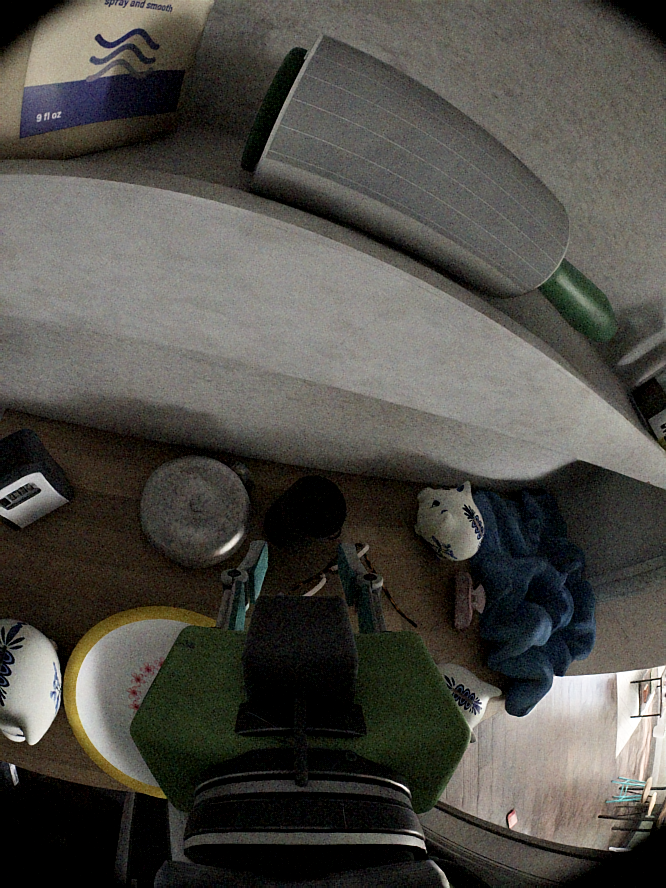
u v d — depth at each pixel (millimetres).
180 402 309
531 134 104
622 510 532
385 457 449
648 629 946
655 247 145
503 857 299
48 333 200
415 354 69
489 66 76
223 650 92
